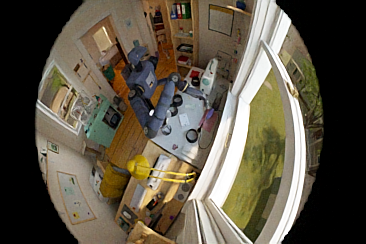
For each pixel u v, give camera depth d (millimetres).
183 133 977
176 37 1293
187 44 1572
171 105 1072
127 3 736
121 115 1992
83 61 748
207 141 923
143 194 780
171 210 722
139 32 1641
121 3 630
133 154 1723
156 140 980
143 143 1784
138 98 662
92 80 1189
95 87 1337
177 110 1057
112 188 750
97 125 1342
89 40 1873
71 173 572
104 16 570
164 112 530
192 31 1146
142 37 1766
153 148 969
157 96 2137
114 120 1937
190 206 483
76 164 838
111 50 3265
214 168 611
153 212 718
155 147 971
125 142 1828
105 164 1240
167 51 2695
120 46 1644
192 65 1822
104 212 648
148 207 734
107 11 536
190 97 1119
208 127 969
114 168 800
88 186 783
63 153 601
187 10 800
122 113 2105
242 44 528
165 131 899
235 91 752
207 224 222
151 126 542
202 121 998
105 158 1689
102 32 2323
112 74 2662
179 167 879
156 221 433
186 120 997
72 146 982
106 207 773
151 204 747
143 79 745
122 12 838
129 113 2073
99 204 699
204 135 947
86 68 917
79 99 942
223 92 1106
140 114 600
